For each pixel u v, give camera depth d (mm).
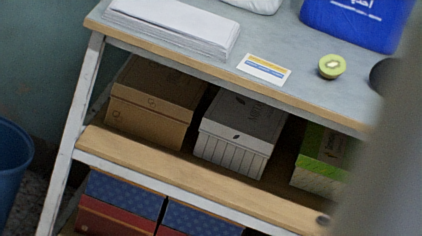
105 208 2845
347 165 2728
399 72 214
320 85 2530
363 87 2585
